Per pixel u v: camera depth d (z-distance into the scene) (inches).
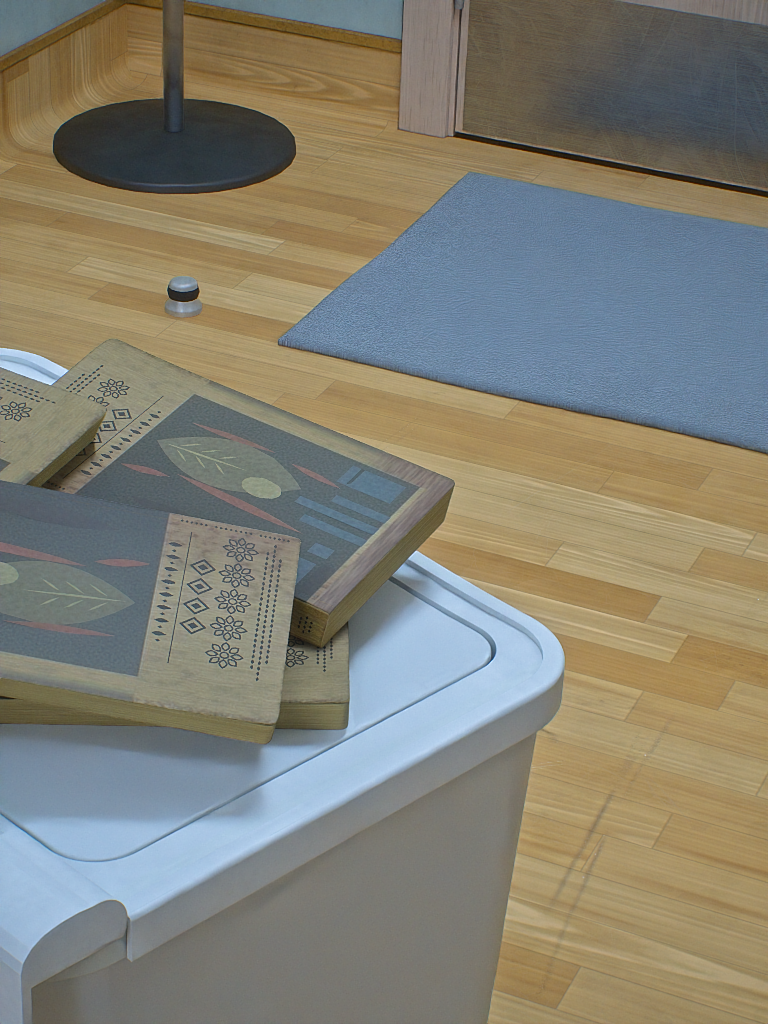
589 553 86.56
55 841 34.62
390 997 39.41
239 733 35.39
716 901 69.63
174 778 36.04
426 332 101.47
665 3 114.56
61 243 108.72
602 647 81.17
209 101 123.88
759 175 116.33
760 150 115.76
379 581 39.25
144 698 34.96
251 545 37.84
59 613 35.89
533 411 96.10
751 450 93.91
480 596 40.62
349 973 38.18
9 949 31.92
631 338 101.95
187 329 101.44
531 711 38.22
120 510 37.83
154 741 36.85
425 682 38.54
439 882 38.98
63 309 102.68
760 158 115.93
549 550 86.64
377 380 97.97
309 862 36.03
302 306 103.87
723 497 90.54
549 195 115.14
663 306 104.89
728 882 70.42
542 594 83.99
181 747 36.74
